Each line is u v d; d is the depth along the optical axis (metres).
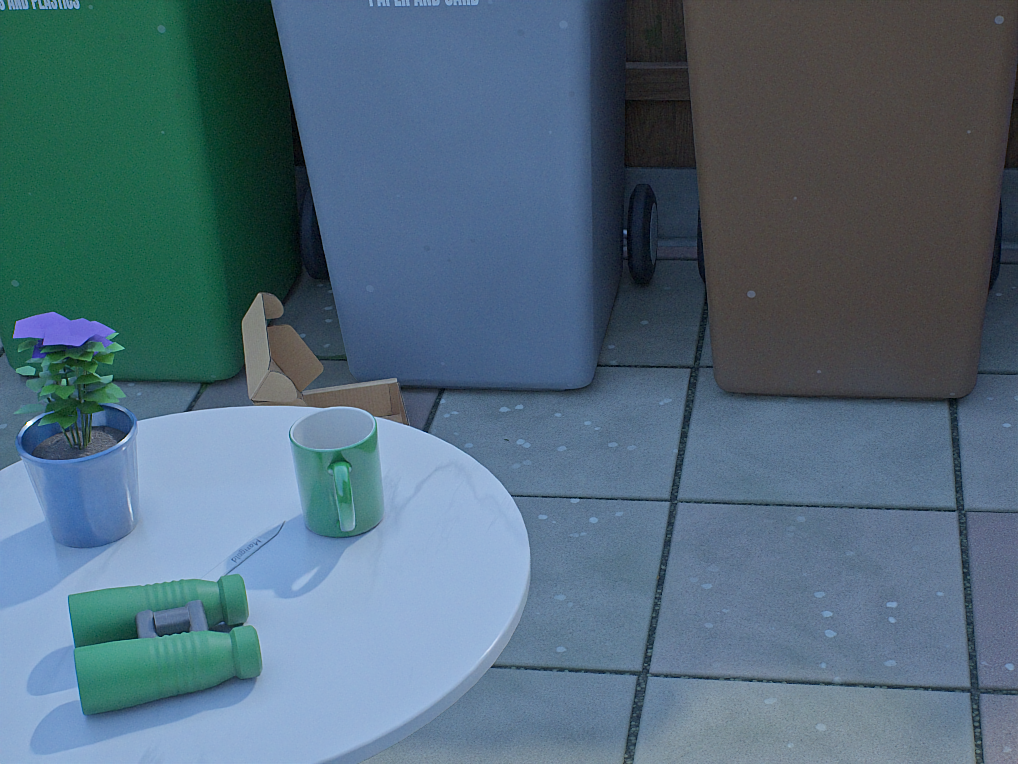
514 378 3.332
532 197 3.116
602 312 3.401
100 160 3.212
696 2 2.877
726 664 2.643
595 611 2.774
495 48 2.973
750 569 2.844
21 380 3.550
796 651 2.658
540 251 3.173
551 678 2.641
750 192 3.046
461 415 3.321
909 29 2.845
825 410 3.248
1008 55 2.848
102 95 3.138
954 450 3.114
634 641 2.703
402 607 1.584
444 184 3.129
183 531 1.711
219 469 1.804
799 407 3.263
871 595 2.764
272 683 1.503
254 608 1.597
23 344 1.644
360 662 1.520
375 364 3.364
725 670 2.632
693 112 3.001
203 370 3.434
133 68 3.099
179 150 3.175
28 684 1.524
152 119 3.149
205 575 1.642
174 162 3.190
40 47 3.105
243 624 1.577
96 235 3.302
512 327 3.271
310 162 3.153
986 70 2.862
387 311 3.294
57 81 3.137
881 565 2.829
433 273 3.233
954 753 2.446
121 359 3.450
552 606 2.793
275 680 1.506
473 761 2.495
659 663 2.656
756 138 2.989
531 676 2.648
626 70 3.718
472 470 1.772
